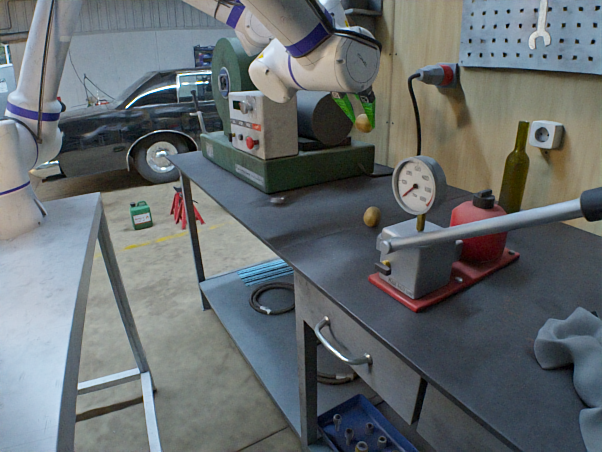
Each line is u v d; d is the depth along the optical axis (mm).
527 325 511
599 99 716
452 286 598
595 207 278
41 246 761
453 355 466
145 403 1270
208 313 2014
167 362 1657
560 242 761
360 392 1259
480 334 501
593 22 663
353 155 1218
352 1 1181
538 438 338
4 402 363
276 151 1060
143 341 1791
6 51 9026
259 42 810
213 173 1360
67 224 880
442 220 892
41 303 555
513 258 684
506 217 367
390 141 1355
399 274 580
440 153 1167
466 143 1071
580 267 657
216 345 1771
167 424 1336
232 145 1292
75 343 506
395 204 1004
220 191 1150
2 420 339
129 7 7320
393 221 893
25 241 788
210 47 8214
